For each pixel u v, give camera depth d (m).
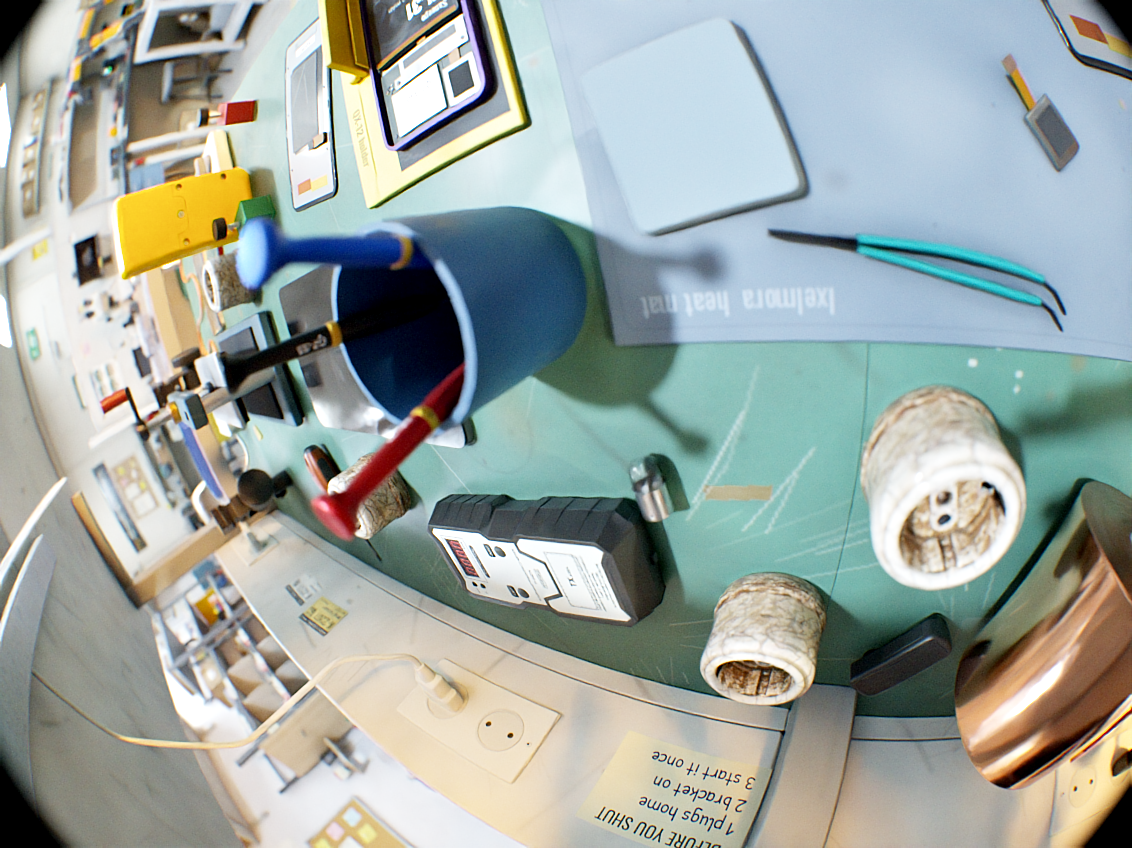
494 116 0.145
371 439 0.315
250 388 0.323
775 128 0.098
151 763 0.124
